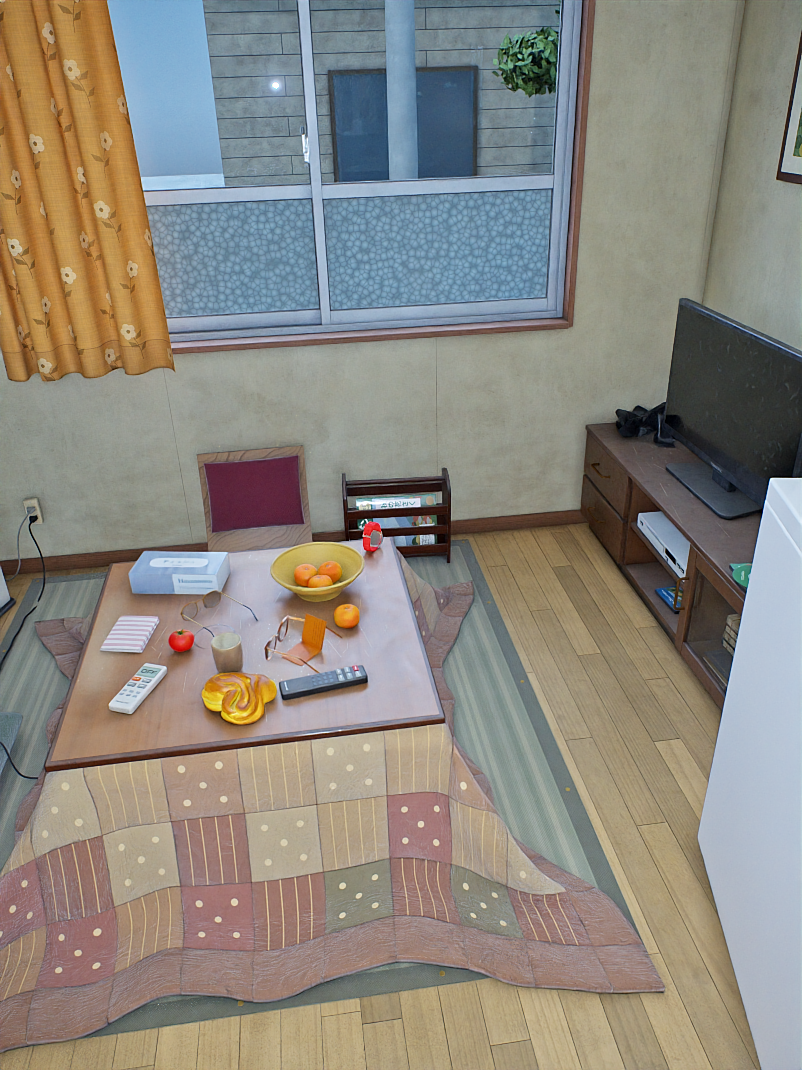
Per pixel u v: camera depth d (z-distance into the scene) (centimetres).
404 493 309.0
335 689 179.4
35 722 229.9
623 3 243.3
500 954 162.8
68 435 281.3
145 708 175.7
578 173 263.2
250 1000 157.2
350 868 175.9
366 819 174.7
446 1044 149.9
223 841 171.3
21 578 299.8
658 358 297.4
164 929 169.5
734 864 158.2
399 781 173.2
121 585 220.1
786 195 235.7
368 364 283.9
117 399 277.9
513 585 286.2
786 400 211.0
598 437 291.7
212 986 158.6
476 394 294.4
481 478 310.4
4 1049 150.4
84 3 220.8
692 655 232.6
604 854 185.3
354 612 198.3
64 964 163.2
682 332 260.0
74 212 241.2
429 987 159.5
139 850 169.5
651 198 270.7
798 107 223.8
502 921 169.1
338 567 214.3
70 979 160.7
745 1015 153.0
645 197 270.3
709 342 244.7
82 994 157.9
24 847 163.4
